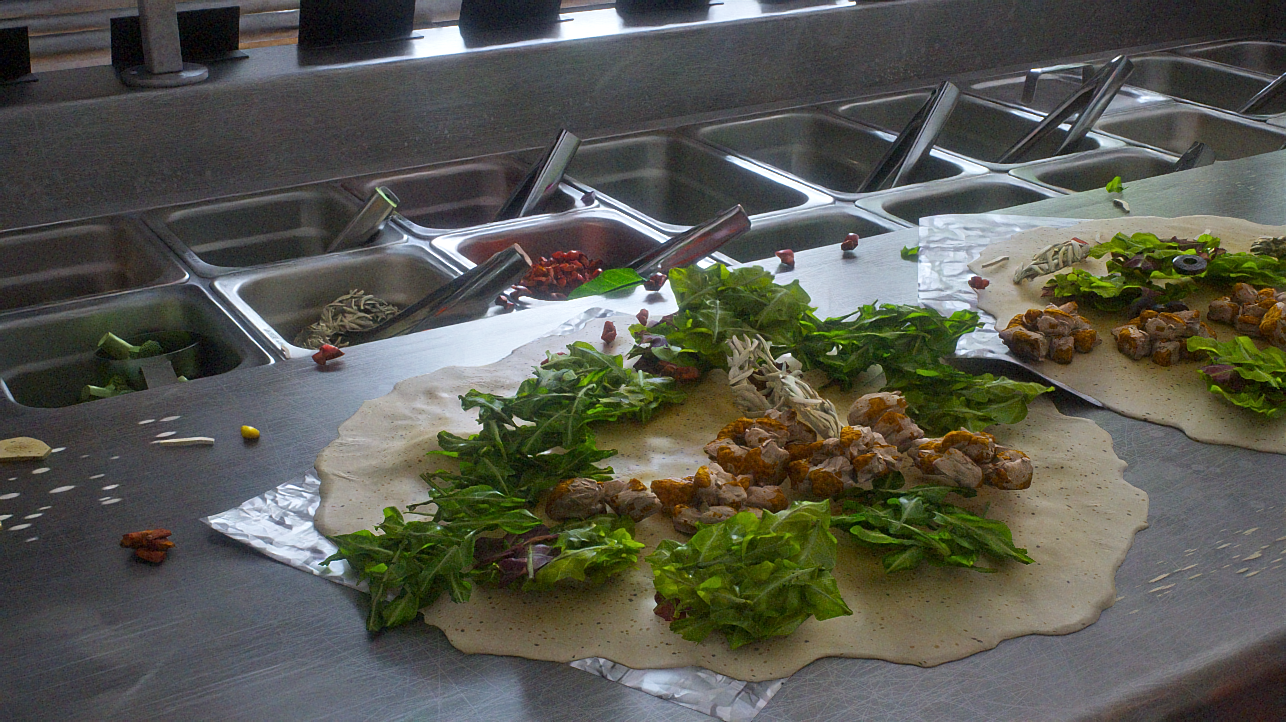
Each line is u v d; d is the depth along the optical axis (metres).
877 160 1.430
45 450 0.640
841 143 1.471
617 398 0.616
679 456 0.635
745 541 0.535
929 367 0.672
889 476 0.605
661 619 0.524
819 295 0.810
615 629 0.519
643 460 0.633
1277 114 1.500
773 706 0.483
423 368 0.723
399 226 1.189
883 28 1.581
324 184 1.281
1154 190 0.985
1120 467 0.630
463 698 0.486
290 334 1.105
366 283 1.127
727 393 0.690
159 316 1.052
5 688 0.491
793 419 0.628
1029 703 0.484
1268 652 0.517
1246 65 1.821
